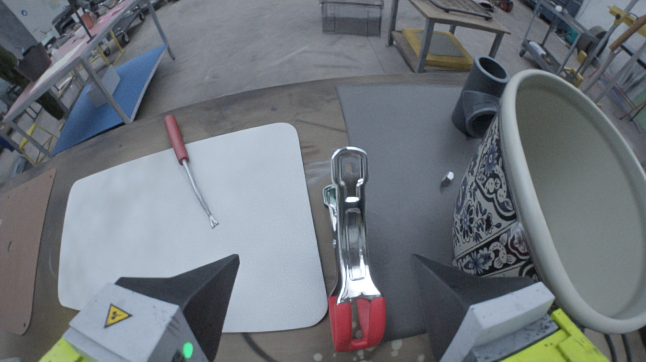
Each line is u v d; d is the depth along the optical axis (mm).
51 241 251
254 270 236
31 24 3485
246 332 209
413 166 285
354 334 205
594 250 115
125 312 51
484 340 51
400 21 2090
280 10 2312
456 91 345
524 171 88
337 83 360
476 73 229
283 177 284
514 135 97
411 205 263
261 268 237
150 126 352
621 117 1443
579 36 961
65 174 326
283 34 2018
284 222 259
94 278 223
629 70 1395
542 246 72
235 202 273
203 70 1858
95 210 276
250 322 210
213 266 102
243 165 295
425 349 188
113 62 2402
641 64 983
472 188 150
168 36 2389
